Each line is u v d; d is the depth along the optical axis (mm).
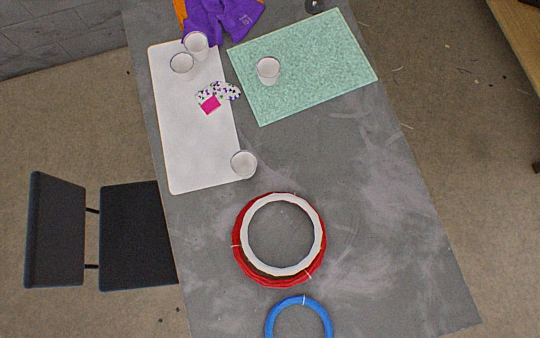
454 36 2246
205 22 1349
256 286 1100
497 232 1929
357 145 1202
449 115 2113
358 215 1141
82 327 1902
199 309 1091
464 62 2197
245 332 1068
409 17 2296
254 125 1237
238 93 1264
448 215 1964
